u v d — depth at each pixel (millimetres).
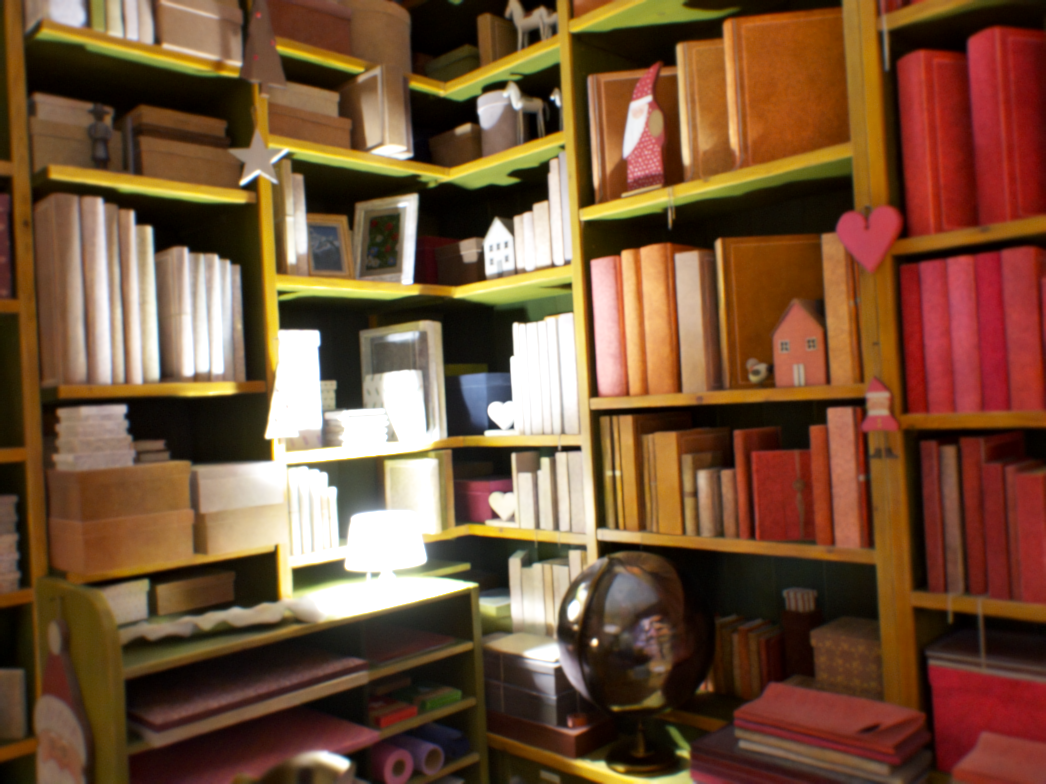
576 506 2359
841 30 1987
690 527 2109
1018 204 1627
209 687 1882
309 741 1957
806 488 1962
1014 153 1627
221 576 2255
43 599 1898
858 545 1826
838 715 1744
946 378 1696
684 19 2274
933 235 1694
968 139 1744
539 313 2807
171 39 2064
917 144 1726
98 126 2000
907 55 1854
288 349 2279
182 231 2472
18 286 1945
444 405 2592
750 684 2193
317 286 2305
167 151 2090
